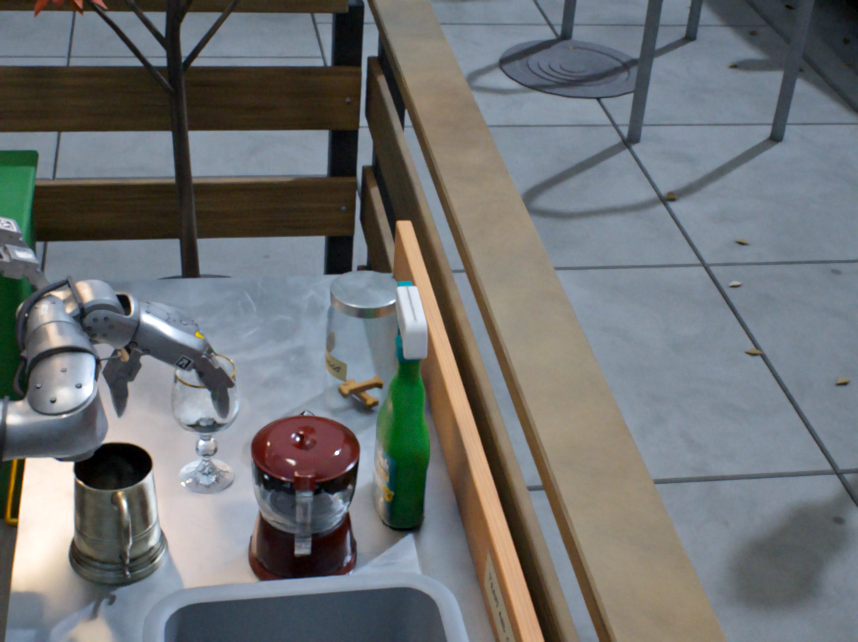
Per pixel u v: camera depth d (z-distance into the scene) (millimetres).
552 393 1691
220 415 1536
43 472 1644
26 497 1604
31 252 1556
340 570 1513
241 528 1586
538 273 1931
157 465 1669
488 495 1525
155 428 1729
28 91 2842
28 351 1360
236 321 1945
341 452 1453
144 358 1854
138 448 1507
